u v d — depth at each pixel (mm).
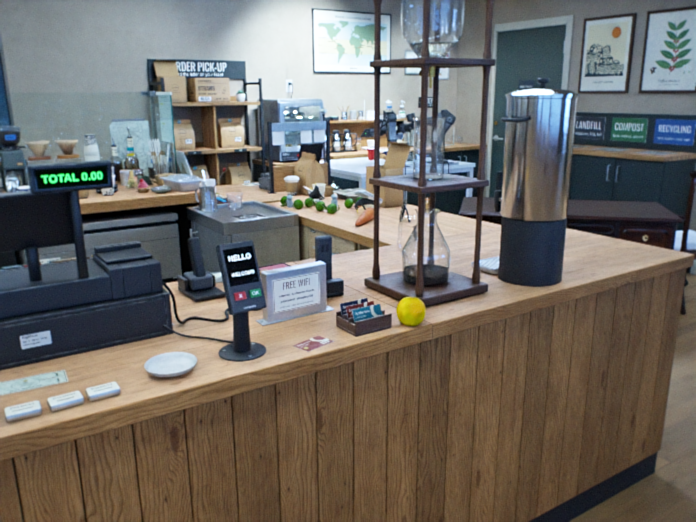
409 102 6934
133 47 5236
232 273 1364
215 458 1367
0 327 1340
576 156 5506
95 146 3969
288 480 1493
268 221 3200
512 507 2028
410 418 1677
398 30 6648
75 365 1384
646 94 5386
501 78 6691
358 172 4844
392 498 1706
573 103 1804
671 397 3171
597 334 2081
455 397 1758
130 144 4054
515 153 1854
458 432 1798
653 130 5358
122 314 1479
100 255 1554
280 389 1423
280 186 4069
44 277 1445
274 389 1414
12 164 3595
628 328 2178
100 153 5275
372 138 6735
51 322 1394
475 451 1860
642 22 5319
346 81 6434
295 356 1423
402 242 2708
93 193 3573
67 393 1220
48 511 1189
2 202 1346
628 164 5108
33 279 1413
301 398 1461
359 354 1503
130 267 1485
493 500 1963
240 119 5676
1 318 1355
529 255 1896
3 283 1401
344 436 1561
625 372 2231
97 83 5144
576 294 1933
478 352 1770
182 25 5415
